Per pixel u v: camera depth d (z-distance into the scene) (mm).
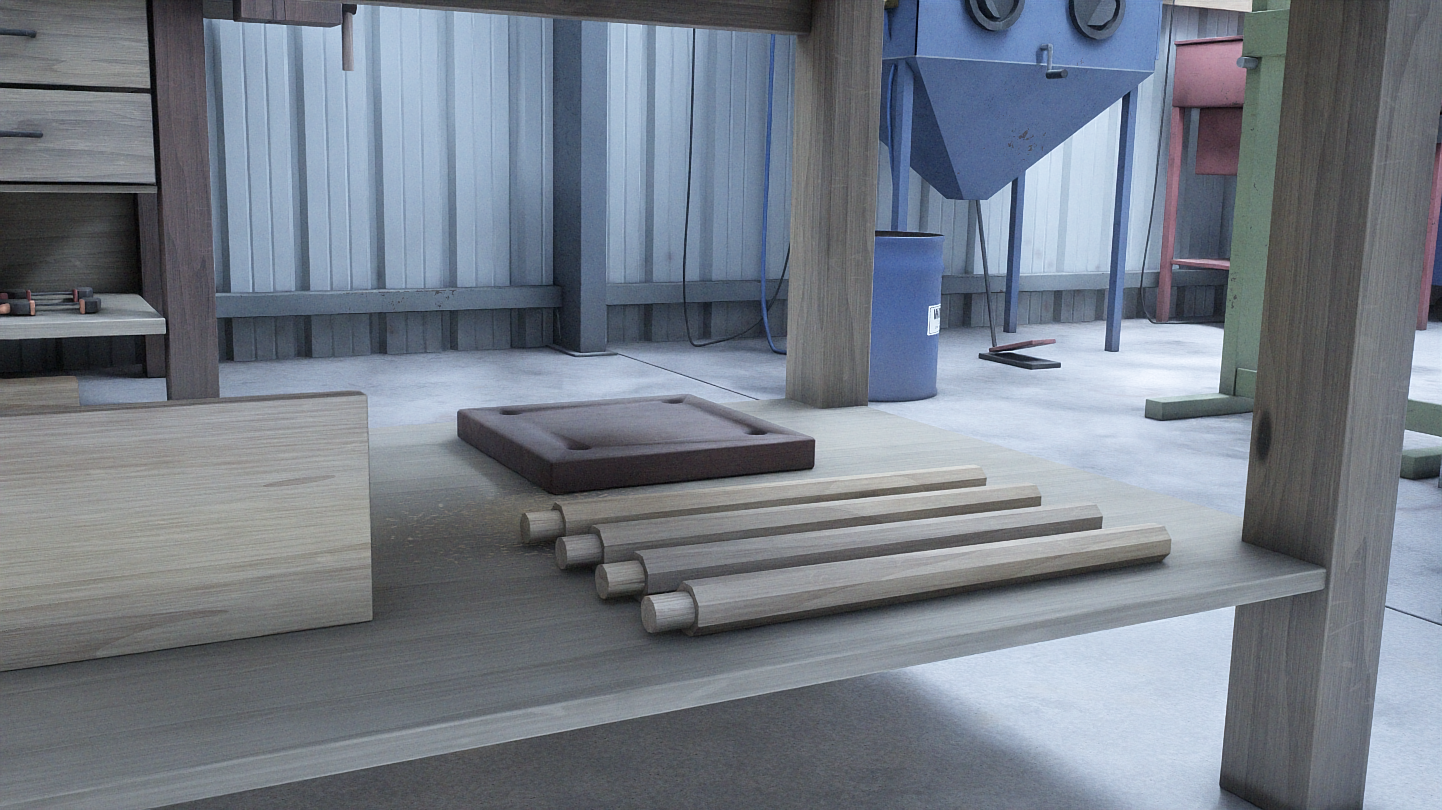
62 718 737
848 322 1702
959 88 3531
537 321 3769
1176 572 1048
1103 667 1456
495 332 3718
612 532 1010
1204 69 4467
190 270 2691
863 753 1232
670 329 3965
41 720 733
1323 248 1052
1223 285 4993
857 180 1674
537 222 3721
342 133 3442
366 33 3454
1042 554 1007
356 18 3411
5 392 883
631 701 793
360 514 883
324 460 866
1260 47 2830
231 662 822
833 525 1096
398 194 3533
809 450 1364
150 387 3014
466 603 939
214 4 2858
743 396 3066
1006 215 4471
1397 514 2136
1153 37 3749
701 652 856
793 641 879
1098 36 3633
